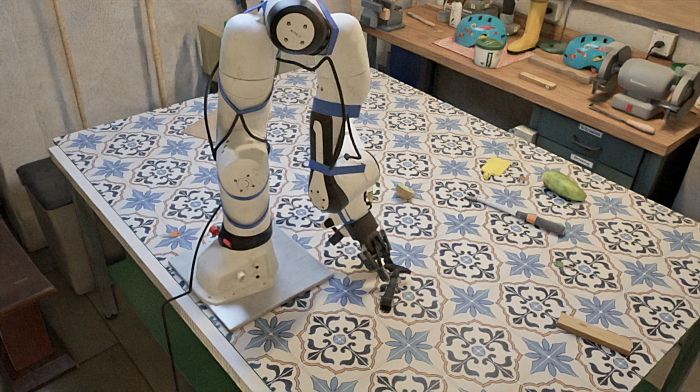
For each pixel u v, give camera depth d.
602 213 1.771
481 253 1.594
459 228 1.682
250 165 1.200
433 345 1.322
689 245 1.659
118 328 2.414
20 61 2.398
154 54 2.737
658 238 1.680
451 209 1.758
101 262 2.291
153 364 2.272
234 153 1.210
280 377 1.234
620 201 1.828
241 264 1.385
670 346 1.347
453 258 1.572
